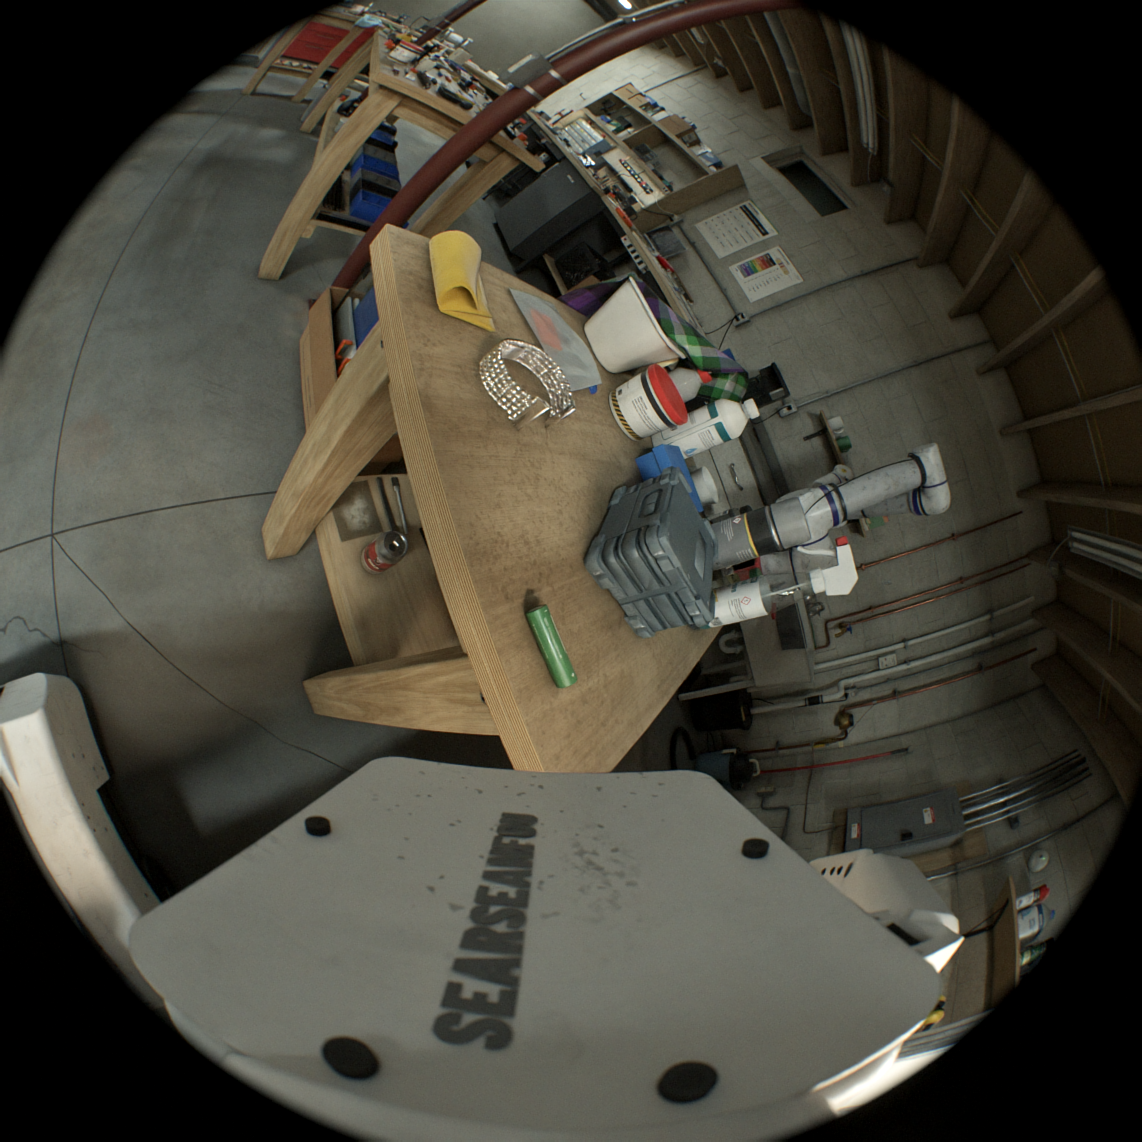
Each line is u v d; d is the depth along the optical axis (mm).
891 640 1977
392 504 869
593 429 484
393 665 516
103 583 420
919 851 992
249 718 670
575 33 1204
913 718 1900
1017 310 710
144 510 538
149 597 527
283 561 851
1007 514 1352
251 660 718
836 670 2226
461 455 293
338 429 459
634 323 502
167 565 581
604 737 336
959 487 1557
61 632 289
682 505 408
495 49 1339
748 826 53
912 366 1561
